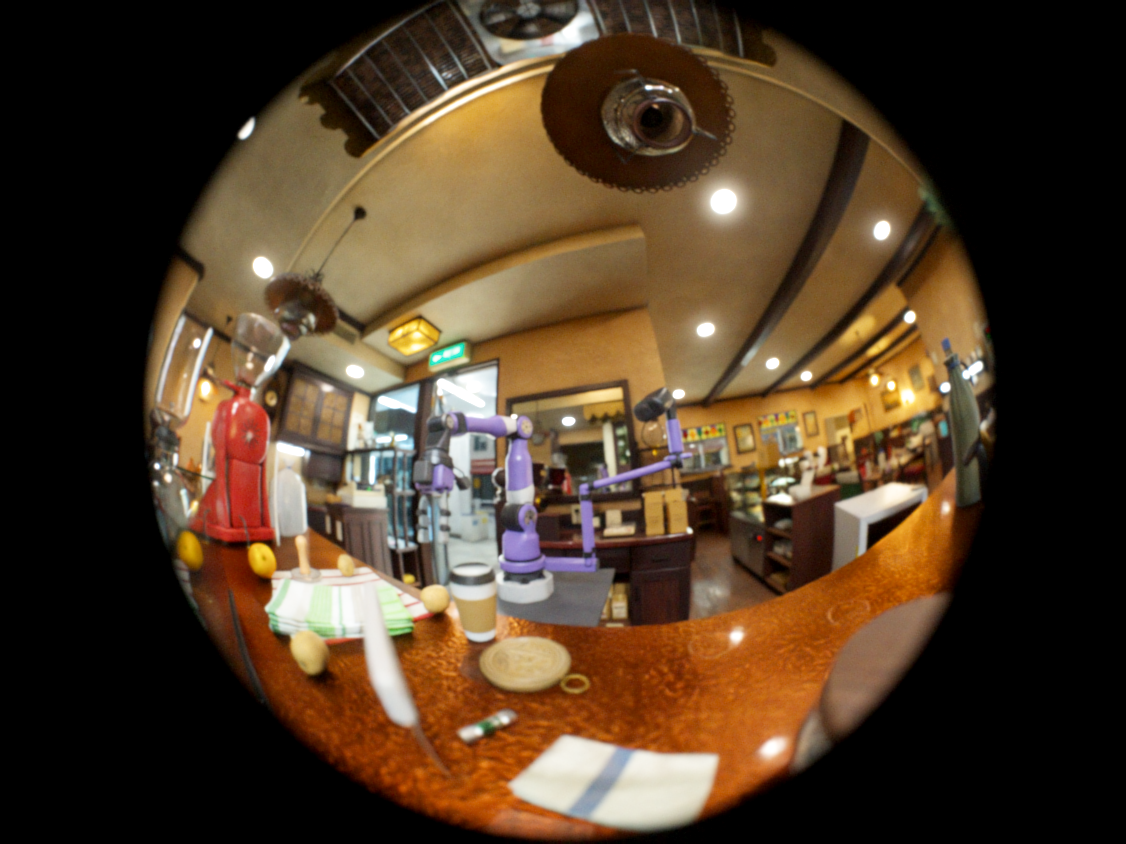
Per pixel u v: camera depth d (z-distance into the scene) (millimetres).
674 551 988
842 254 929
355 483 1365
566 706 114
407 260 1244
